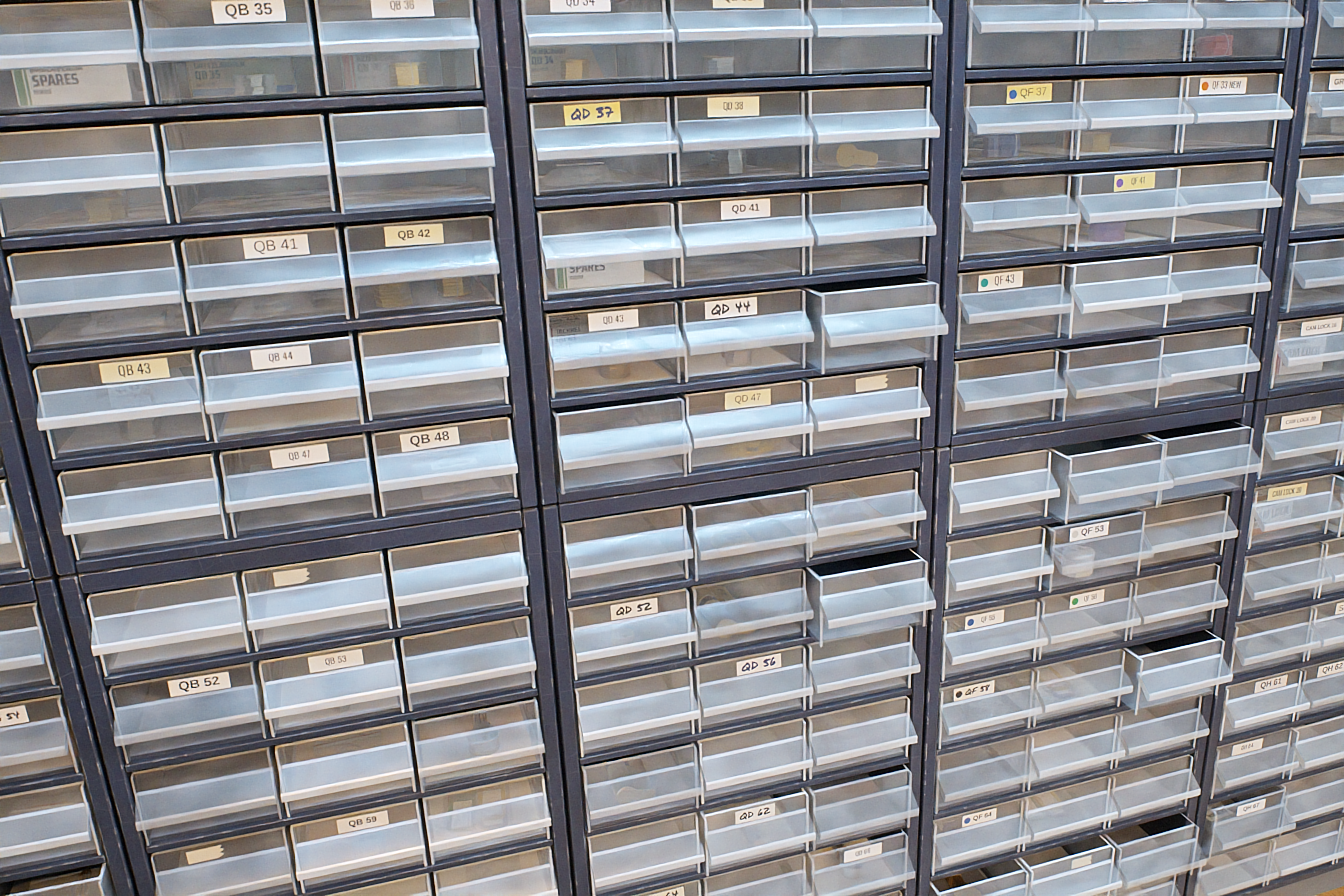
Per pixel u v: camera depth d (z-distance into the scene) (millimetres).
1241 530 951
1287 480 951
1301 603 1004
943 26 731
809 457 801
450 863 814
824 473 808
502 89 662
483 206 679
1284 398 921
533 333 711
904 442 823
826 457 805
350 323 676
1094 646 946
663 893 886
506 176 676
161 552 683
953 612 884
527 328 710
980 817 966
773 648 842
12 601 664
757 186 727
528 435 731
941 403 820
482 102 669
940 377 814
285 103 628
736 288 745
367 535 719
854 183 747
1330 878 1148
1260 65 816
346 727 756
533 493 744
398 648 857
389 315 688
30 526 654
